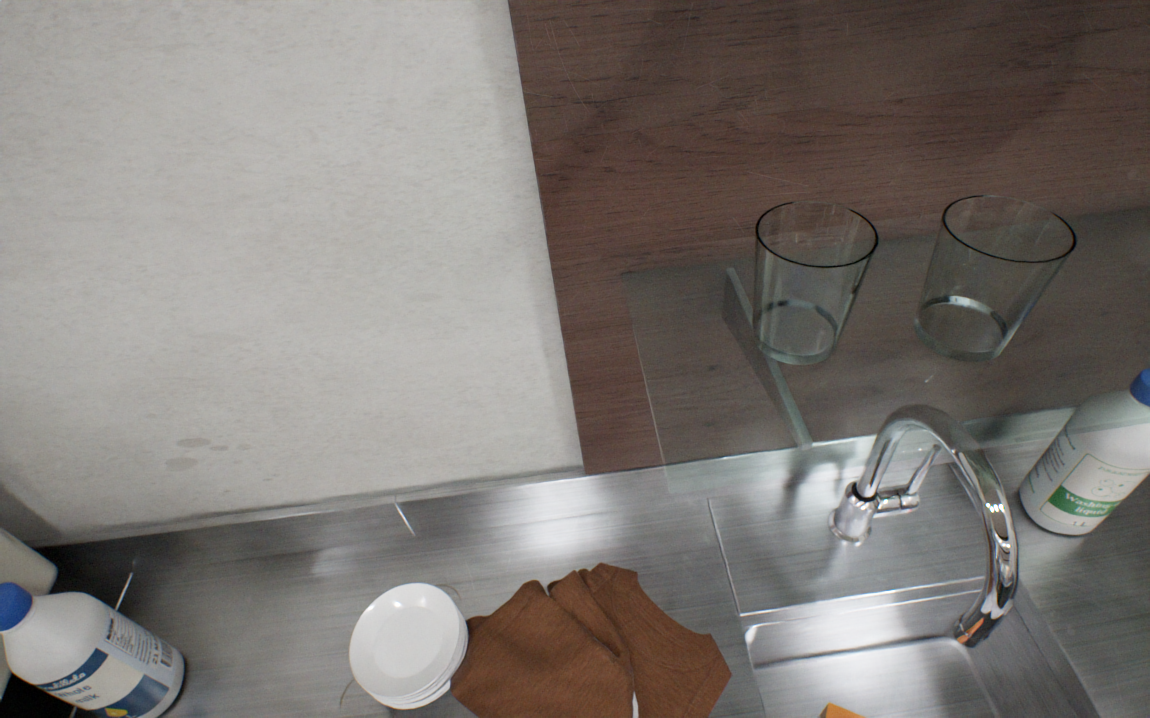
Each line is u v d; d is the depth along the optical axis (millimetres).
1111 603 667
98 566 784
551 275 558
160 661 663
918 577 711
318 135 444
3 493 699
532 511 791
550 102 421
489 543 794
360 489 763
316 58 406
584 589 712
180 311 542
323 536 785
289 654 711
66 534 770
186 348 573
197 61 399
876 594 703
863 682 811
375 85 423
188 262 507
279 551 800
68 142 426
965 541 737
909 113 454
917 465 813
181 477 710
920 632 818
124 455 672
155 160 443
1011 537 459
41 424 624
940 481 799
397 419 676
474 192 490
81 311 530
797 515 784
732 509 799
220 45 394
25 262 489
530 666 665
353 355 602
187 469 701
